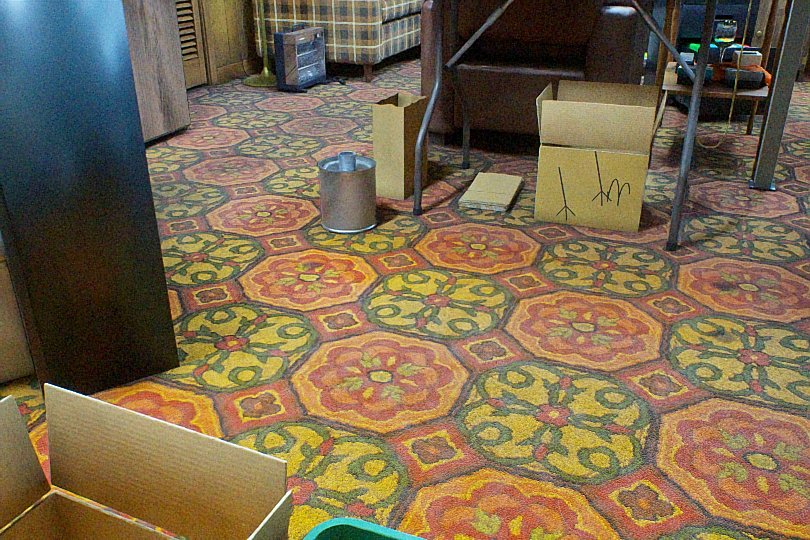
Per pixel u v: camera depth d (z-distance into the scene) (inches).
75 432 32.66
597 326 63.30
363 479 45.95
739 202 91.27
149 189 51.30
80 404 32.08
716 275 72.39
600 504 43.91
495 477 46.08
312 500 44.29
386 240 80.66
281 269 73.97
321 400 53.59
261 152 111.97
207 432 50.25
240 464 28.92
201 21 152.37
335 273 73.08
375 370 57.17
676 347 60.13
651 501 44.12
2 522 32.02
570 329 62.85
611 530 42.02
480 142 116.70
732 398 53.65
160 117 114.59
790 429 50.35
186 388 55.03
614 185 81.04
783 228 83.46
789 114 133.09
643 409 52.47
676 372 56.78
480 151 112.09
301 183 98.51
